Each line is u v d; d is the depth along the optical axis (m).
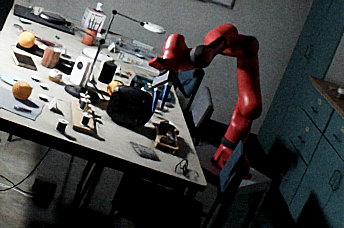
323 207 4.995
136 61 5.217
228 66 7.022
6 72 4.077
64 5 6.981
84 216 4.649
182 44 3.835
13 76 4.017
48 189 4.709
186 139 4.017
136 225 4.759
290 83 6.700
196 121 4.549
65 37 5.194
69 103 3.947
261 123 7.098
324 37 6.289
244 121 4.266
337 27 6.086
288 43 6.970
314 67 6.280
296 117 6.279
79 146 3.457
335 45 6.001
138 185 4.021
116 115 3.887
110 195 5.067
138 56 5.334
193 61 3.789
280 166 6.026
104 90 4.360
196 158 3.787
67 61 4.604
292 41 6.966
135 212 3.732
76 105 3.883
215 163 4.262
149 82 4.801
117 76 4.721
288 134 6.316
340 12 6.128
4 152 5.162
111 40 5.537
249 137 7.120
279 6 6.919
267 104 7.067
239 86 4.217
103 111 4.006
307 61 6.485
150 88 4.633
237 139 4.235
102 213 4.769
